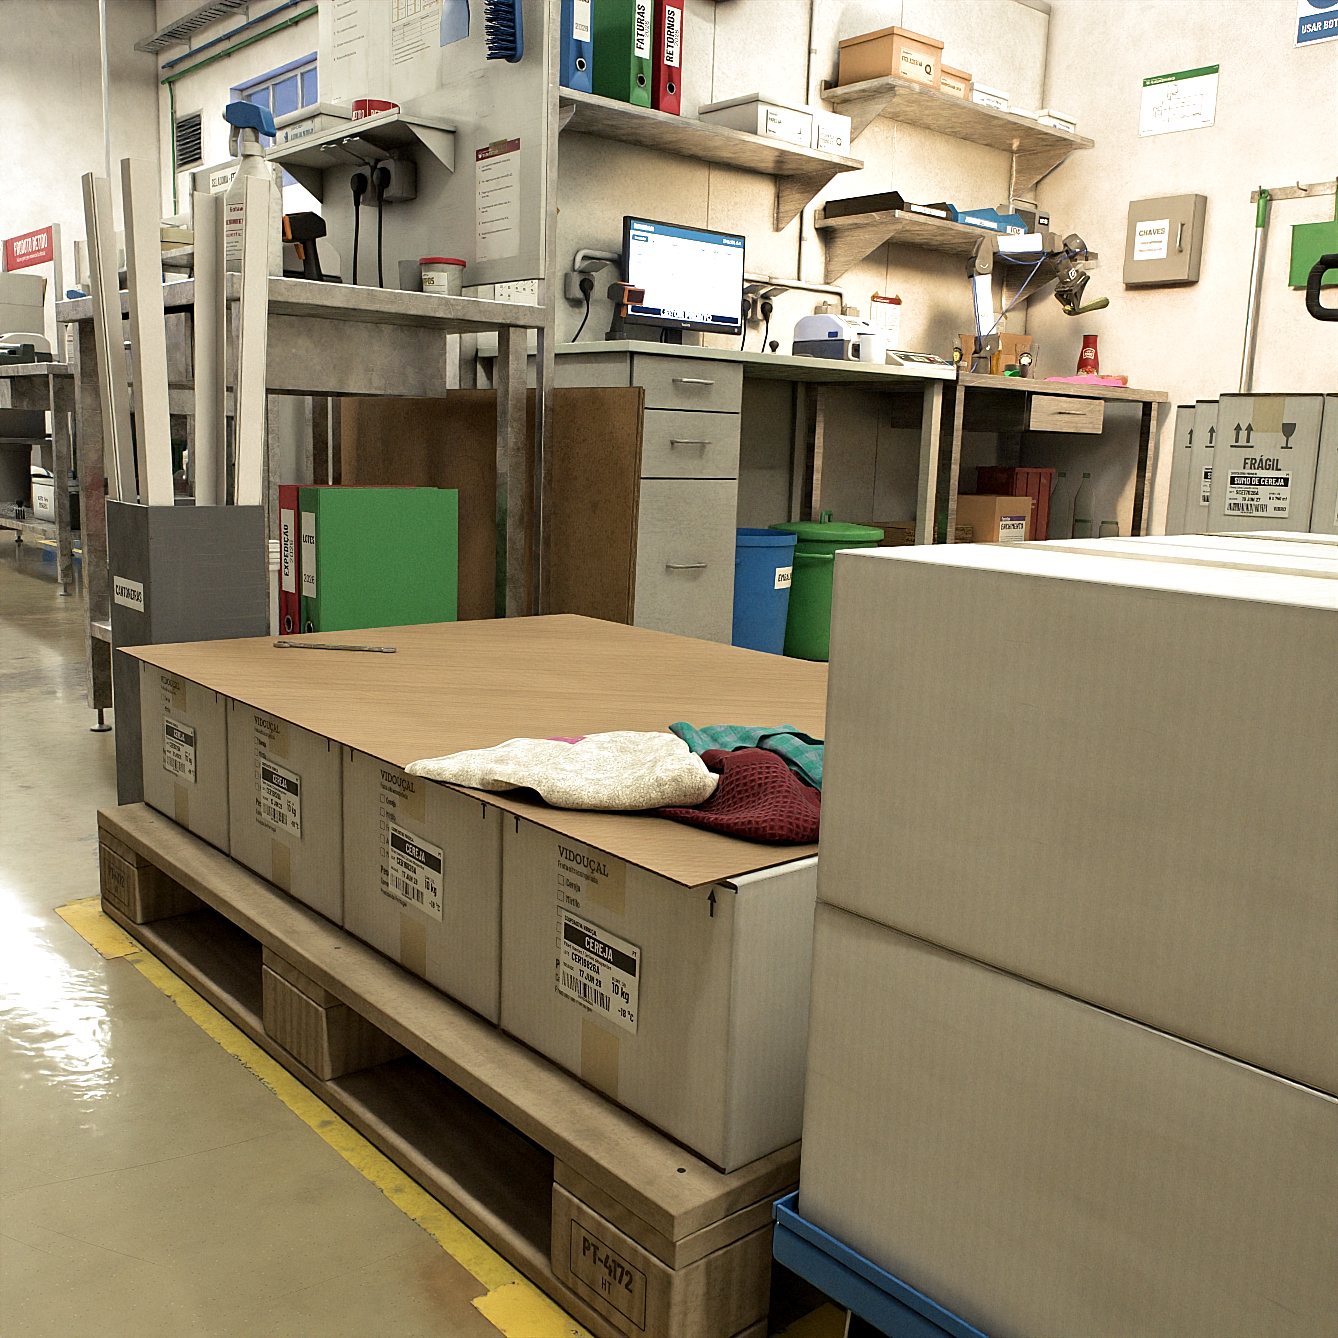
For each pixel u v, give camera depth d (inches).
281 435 199.92
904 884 30.26
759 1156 38.17
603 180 154.27
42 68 449.03
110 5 460.06
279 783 57.61
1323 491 77.35
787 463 177.98
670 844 38.72
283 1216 44.26
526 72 94.72
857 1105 32.08
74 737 109.43
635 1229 36.92
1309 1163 23.67
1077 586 26.28
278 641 71.36
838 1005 32.26
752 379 171.45
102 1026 57.62
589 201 153.41
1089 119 201.11
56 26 449.95
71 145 458.47
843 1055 32.28
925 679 29.31
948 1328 29.76
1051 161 199.04
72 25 453.13
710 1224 36.47
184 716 65.76
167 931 66.27
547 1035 43.43
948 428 163.18
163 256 177.90
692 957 37.50
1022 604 27.26
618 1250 37.49
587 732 52.96
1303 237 176.09
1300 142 178.07
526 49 94.49
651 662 69.92
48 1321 38.72
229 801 62.26
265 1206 44.79
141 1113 50.51
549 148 94.52
